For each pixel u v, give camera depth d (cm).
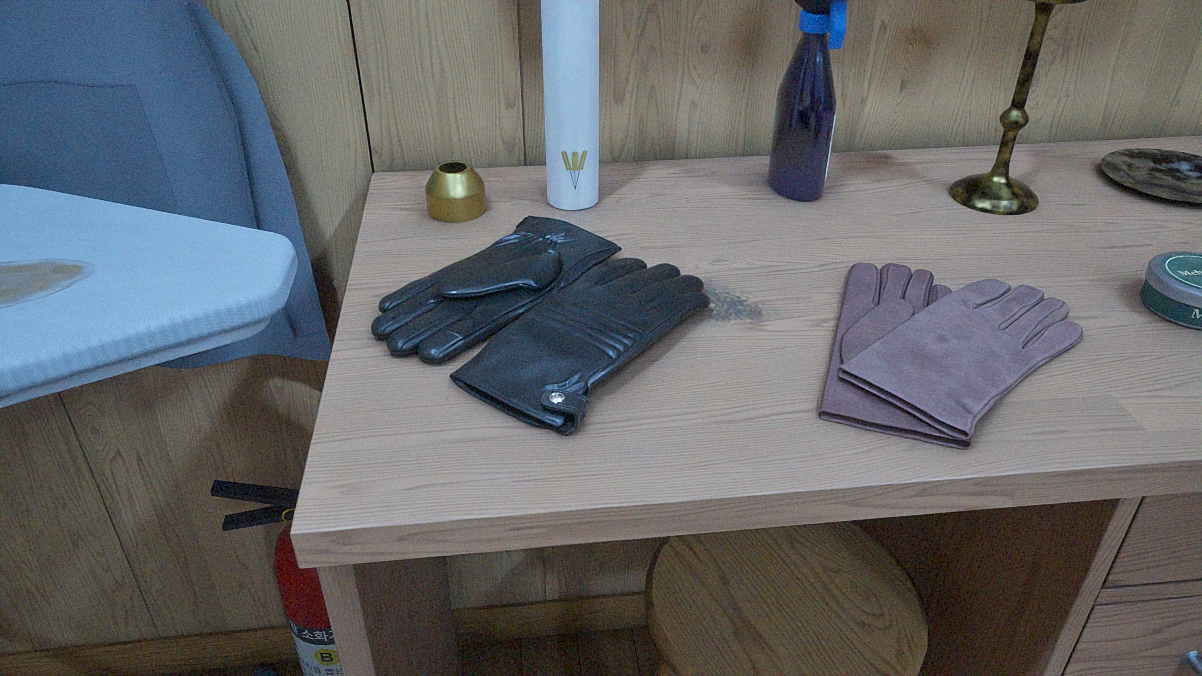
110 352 70.2
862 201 96.8
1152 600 77.2
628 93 102.7
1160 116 112.7
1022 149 109.2
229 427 121.6
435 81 99.3
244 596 139.5
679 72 102.1
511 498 58.7
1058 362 71.9
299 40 95.3
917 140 110.4
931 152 108.3
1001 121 92.9
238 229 84.1
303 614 119.4
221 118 95.9
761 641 91.5
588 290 75.6
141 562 133.0
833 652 90.5
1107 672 82.1
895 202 96.6
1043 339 73.0
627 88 102.4
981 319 73.6
